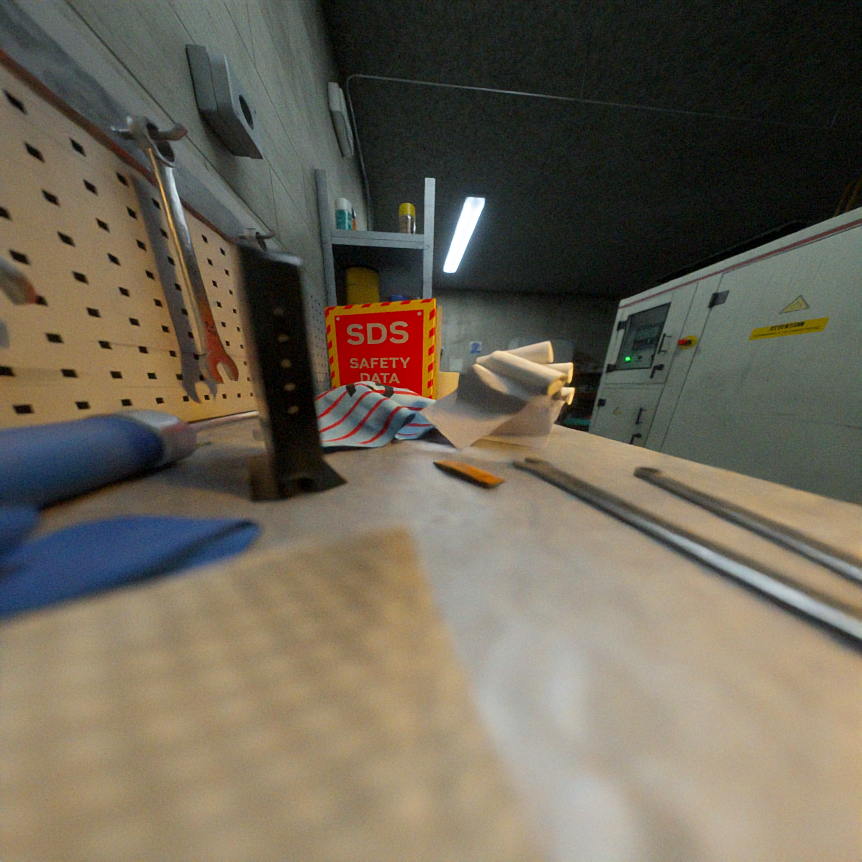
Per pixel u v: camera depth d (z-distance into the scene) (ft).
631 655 0.222
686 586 0.300
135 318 0.924
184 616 0.175
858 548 0.378
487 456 0.838
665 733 0.172
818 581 0.311
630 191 6.292
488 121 4.680
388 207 7.000
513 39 3.568
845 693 0.196
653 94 4.208
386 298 4.144
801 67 3.826
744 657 0.221
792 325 3.125
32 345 0.670
